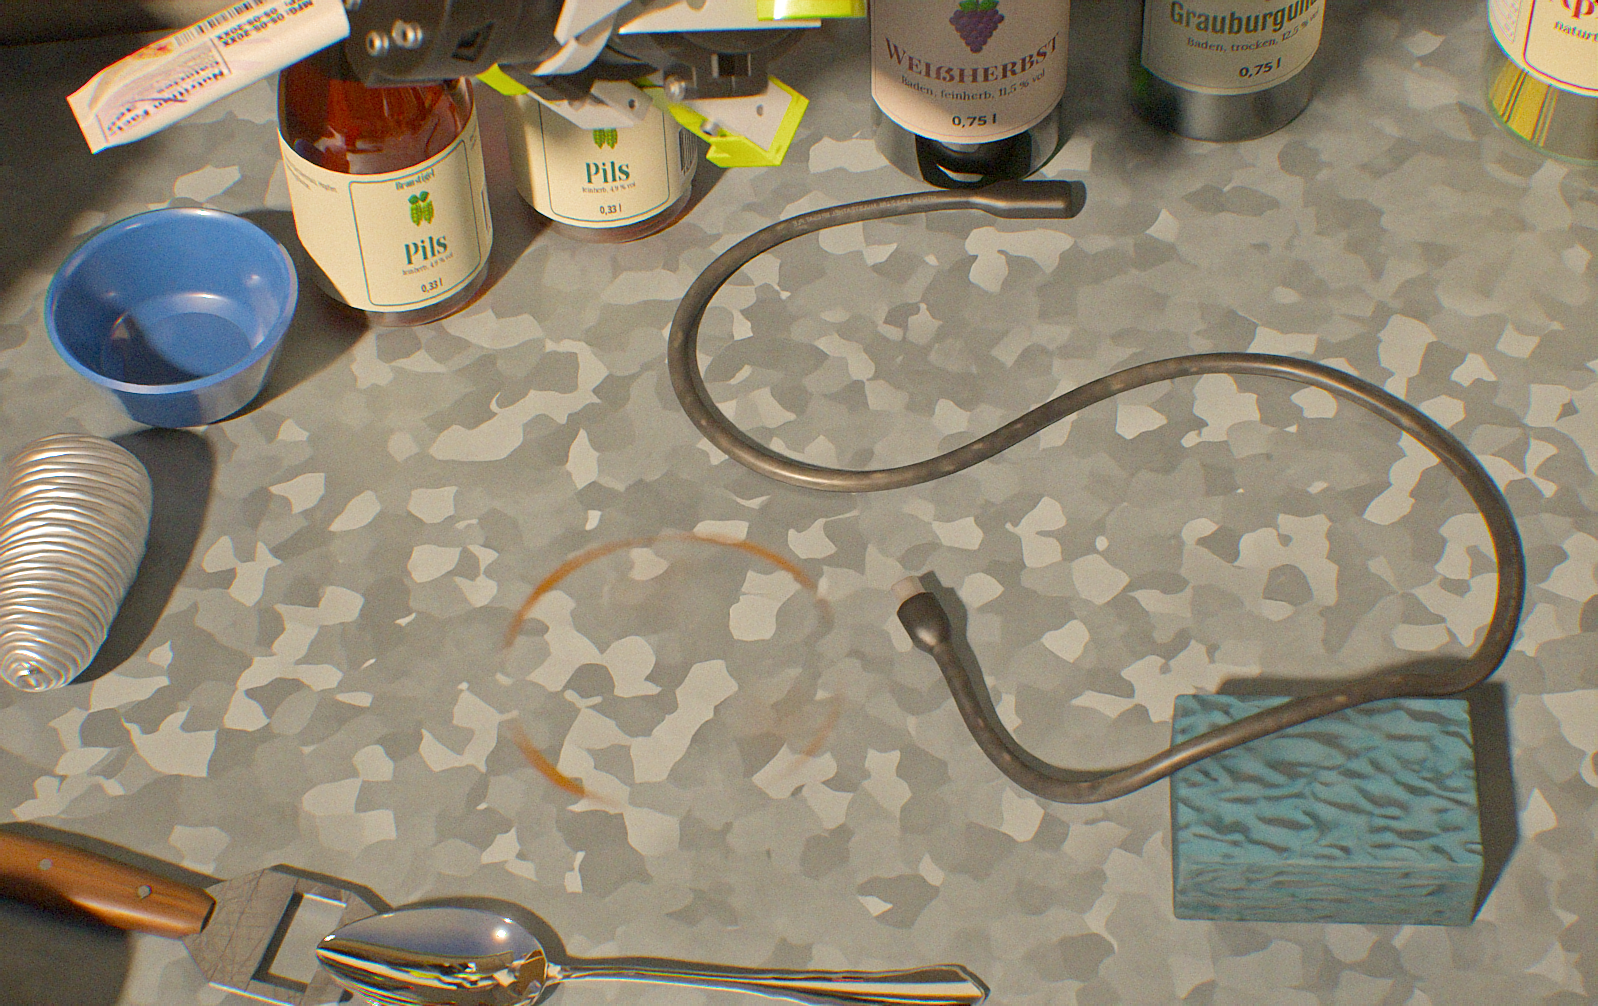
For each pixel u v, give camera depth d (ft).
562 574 3.957
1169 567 3.943
